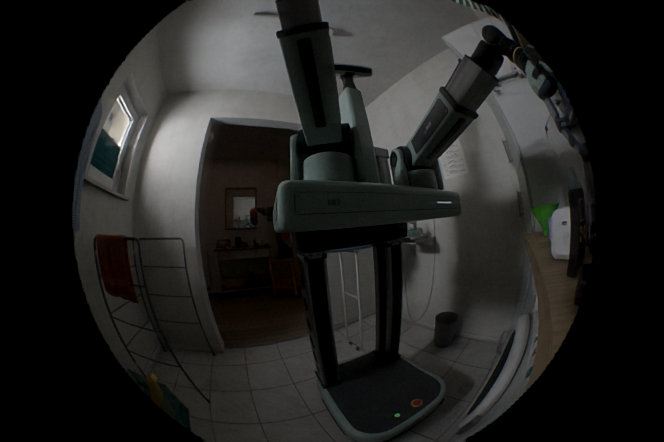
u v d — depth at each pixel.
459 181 0.937
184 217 0.880
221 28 0.362
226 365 0.661
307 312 0.533
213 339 0.809
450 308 0.944
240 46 0.637
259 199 2.806
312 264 0.520
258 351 0.944
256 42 0.656
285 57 0.180
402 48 0.804
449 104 0.255
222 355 0.764
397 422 0.180
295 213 0.253
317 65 0.201
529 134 0.246
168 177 0.813
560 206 0.153
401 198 0.343
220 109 1.055
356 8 0.434
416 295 1.261
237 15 0.304
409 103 1.209
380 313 0.684
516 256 0.545
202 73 0.731
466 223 0.905
